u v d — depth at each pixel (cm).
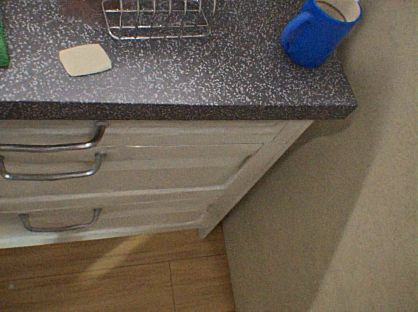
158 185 84.3
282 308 97.3
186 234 136.9
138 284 124.9
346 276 73.0
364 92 68.1
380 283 64.5
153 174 78.5
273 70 57.2
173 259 131.6
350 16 55.6
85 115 48.4
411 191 58.2
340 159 74.5
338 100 57.9
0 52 44.9
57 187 76.2
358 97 69.6
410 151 58.4
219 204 103.9
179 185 87.3
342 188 73.9
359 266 69.5
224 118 54.9
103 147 64.6
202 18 58.2
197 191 91.8
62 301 116.9
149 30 54.2
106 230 109.3
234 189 95.0
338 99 58.0
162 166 76.0
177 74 51.9
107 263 125.4
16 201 79.1
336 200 75.7
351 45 71.5
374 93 65.7
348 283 72.4
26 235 99.4
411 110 58.2
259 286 110.3
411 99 58.2
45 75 46.3
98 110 47.9
